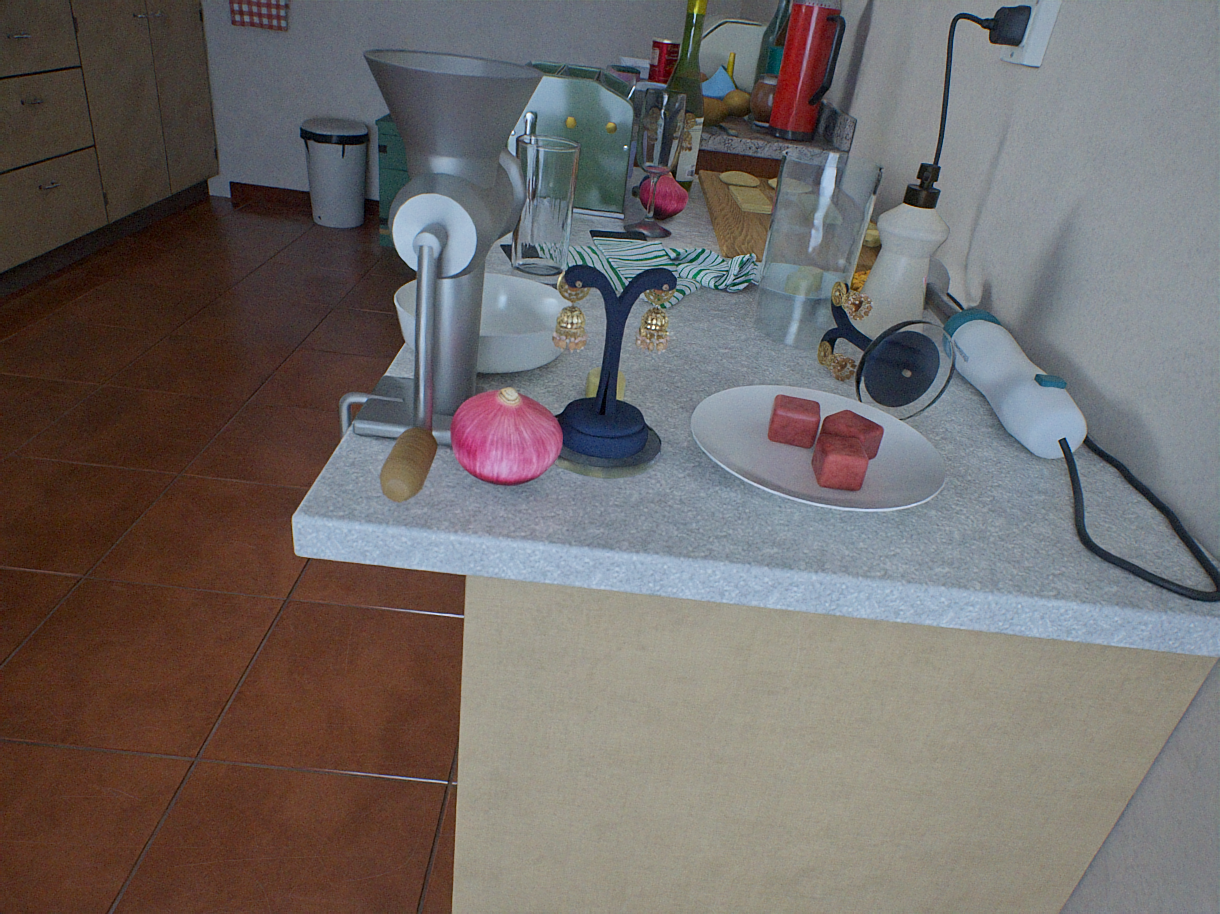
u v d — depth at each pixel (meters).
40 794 1.191
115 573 1.607
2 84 2.454
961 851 0.663
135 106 3.136
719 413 0.645
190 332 2.589
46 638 1.444
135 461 1.943
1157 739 0.599
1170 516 0.605
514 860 0.681
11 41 2.470
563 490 0.546
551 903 0.707
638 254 0.999
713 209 1.240
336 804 1.233
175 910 1.074
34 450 1.933
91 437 2.009
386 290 3.112
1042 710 0.588
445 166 0.487
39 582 1.560
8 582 1.551
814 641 0.562
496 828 0.662
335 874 1.140
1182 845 0.576
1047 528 0.579
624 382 0.659
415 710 1.404
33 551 1.633
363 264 3.333
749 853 0.670
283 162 3.855
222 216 3.662
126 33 3.028
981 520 0.577
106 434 2.028
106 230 3.156
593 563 0.498
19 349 2.356
